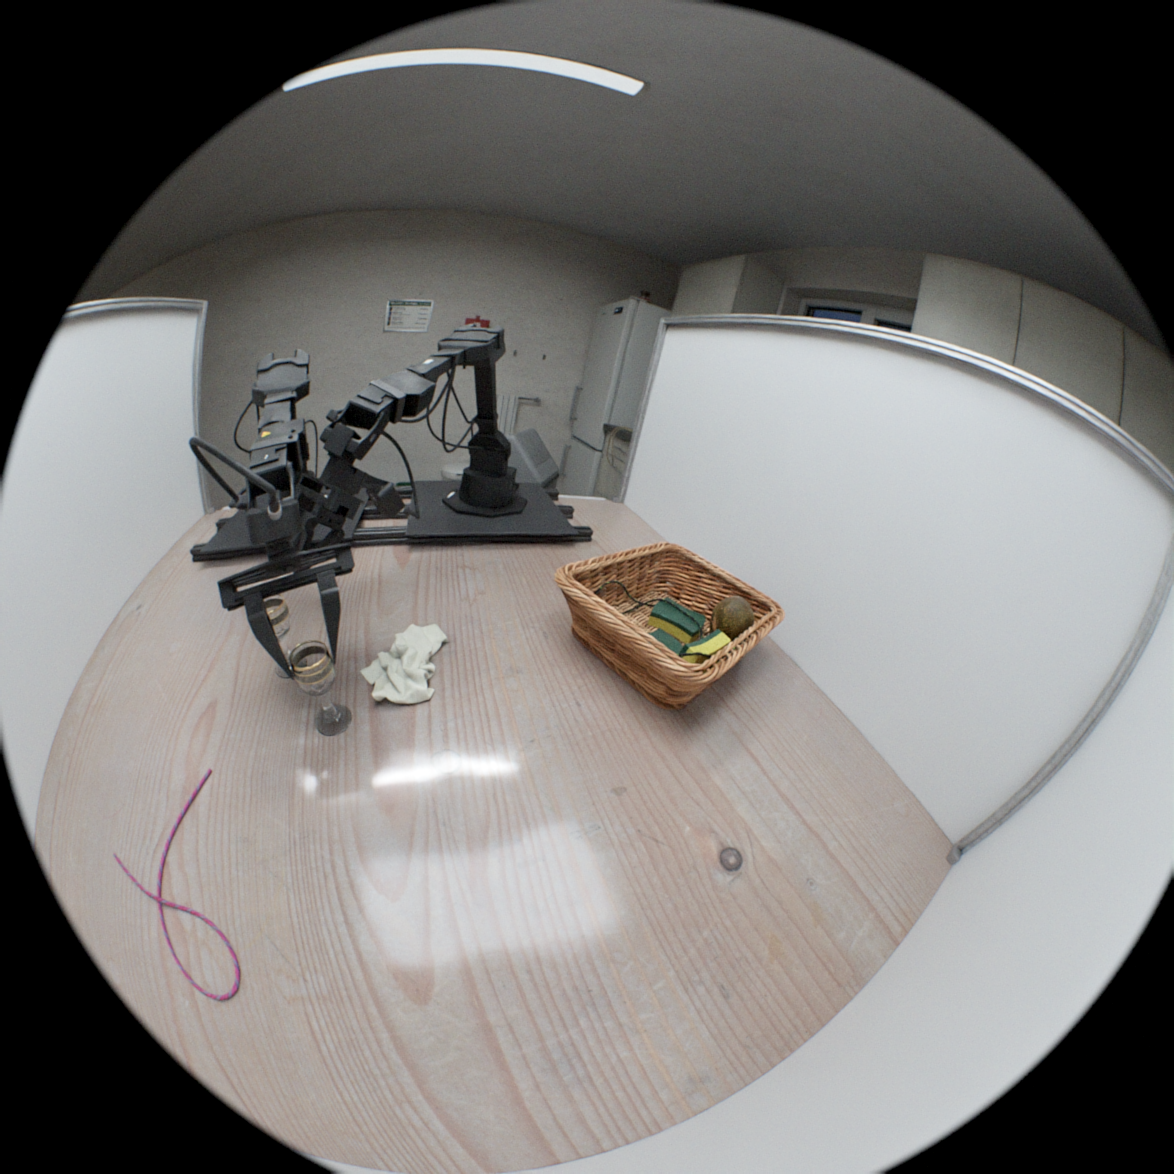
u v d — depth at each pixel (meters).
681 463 0.939
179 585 0.420
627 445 2.096
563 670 0.526
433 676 0.459
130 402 0.216
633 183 1.039
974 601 0.357
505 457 0.819
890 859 0.336
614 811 0.364
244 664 0.365
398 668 0.438
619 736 0.451
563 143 0.714
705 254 1.790
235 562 0.526
